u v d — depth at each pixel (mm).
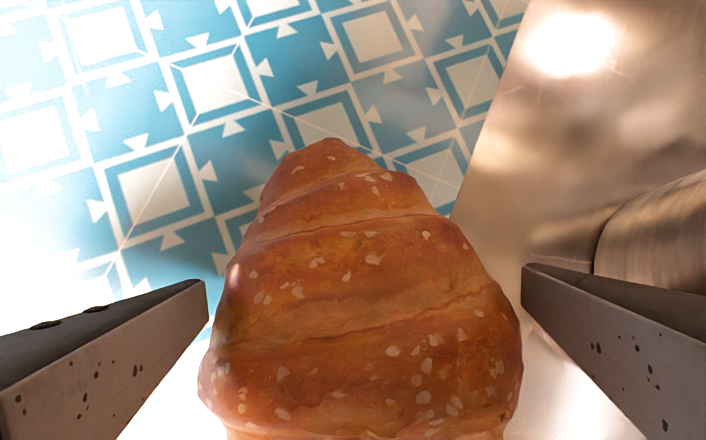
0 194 123
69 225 123
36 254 120
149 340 71
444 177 139
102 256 122
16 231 121
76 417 53
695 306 58
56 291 118
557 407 129
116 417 61
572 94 155
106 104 132
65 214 123
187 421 115
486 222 140
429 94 145
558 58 158
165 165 130
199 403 116
